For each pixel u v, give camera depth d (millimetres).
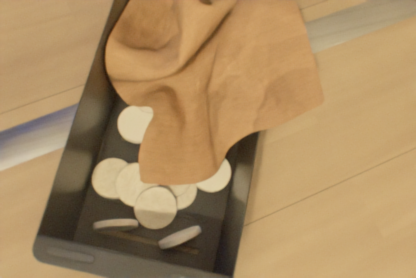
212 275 363
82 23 545
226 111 433
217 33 477
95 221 467
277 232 483
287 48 400
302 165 511
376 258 484
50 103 508
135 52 444
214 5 437
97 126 468
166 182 469
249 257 472
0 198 469
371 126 534
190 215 476
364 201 503
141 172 460
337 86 548
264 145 515
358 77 555
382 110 543
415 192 512
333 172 511
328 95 543
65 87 516
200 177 477
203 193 487
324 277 472
